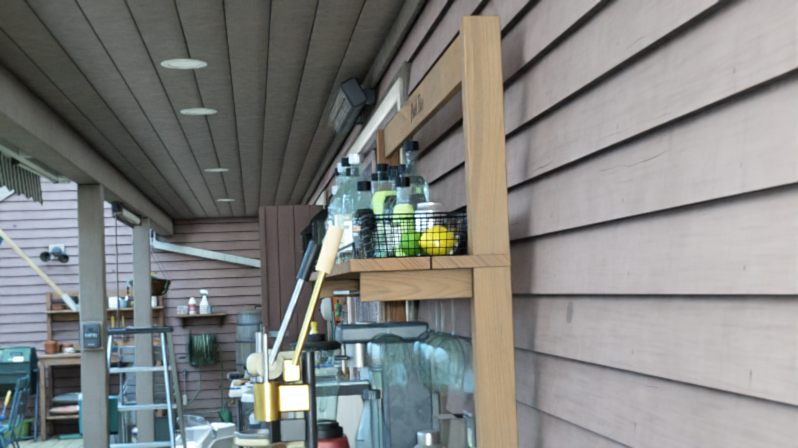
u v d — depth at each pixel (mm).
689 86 1399
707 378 1363
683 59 1430
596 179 1804
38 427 13408
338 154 7070
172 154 7452
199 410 13617
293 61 4589
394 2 3702
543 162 2099
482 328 2188
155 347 10524
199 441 9404
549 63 2071
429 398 2894
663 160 1508
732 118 1296
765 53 1190
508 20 2333
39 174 6533
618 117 1673
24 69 4544
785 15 1152
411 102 3102
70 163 6098
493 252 2197
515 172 2327
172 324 13626
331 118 5310
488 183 2203
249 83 5034
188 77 4841
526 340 2273
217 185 9691
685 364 1436
